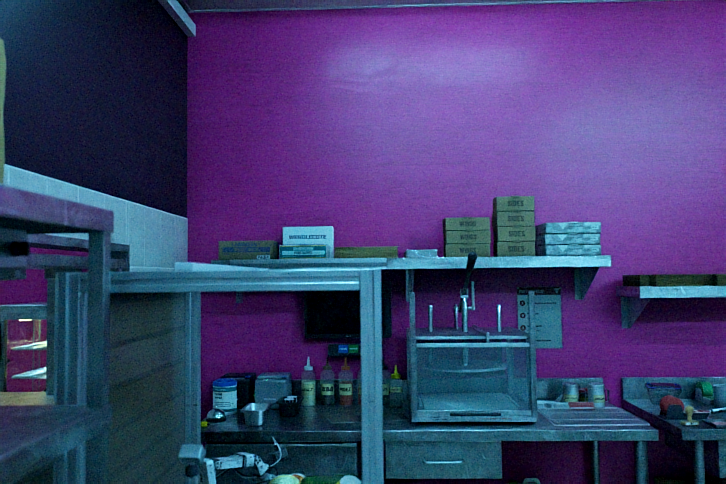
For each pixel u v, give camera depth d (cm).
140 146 285.5
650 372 338.2
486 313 342.7
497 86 348.9
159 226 306.9
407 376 331.6
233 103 353.3
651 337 339.1
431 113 349.3
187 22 340.7
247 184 350.7
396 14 352.8
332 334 338.0
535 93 348.0
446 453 272.9
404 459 273.4
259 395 317.7
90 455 122.8
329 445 273.8
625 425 270.6
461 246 314.2
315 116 351.4
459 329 321.1
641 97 345.9
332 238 333.1
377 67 351.7
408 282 344.6
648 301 313.0
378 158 349.0
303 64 353.1
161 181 311.6
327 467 273.3
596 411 305.9
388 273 345.6
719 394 306.7
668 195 342.7
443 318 343.3
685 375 337.5
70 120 222.1
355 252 312.8
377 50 352.1
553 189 344.9
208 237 349.9
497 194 345.8
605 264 309.4
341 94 351.5
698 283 310.7
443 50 350.9
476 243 314.5
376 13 353.2
